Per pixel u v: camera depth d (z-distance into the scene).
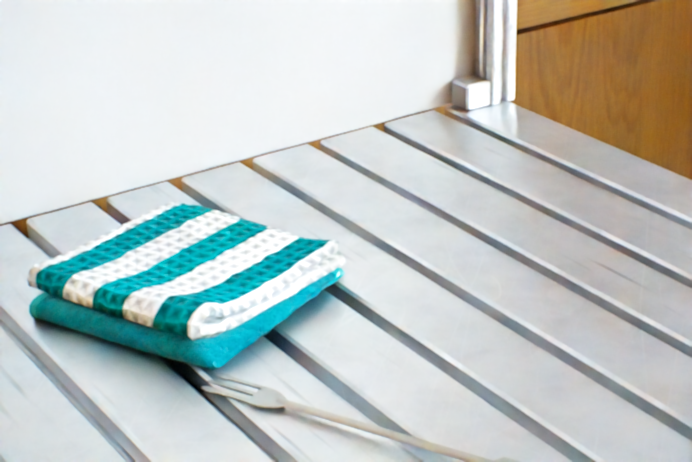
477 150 0.889
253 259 0.716
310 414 0.617
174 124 0.850
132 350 0.677
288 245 0.729
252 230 0.747
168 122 0.847
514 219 0.796
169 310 0.659
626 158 0.871
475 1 0.945
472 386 0.651
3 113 0.787
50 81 0.796
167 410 0.629
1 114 0.786
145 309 0.666
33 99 0.794
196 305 0.658
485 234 0.785
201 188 0.848
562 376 0.645
